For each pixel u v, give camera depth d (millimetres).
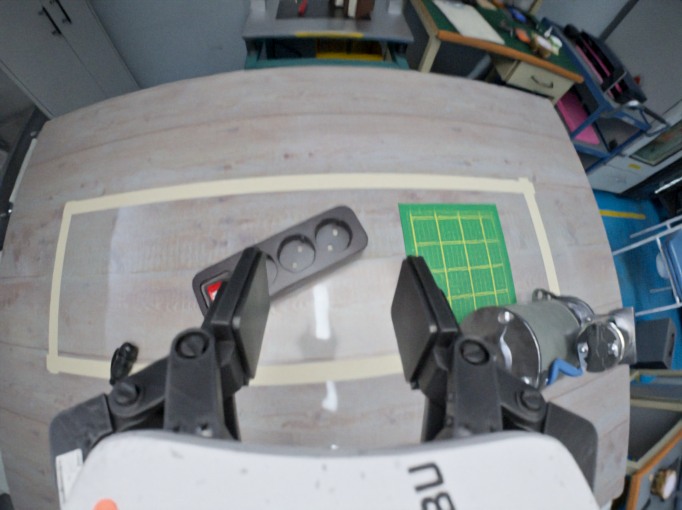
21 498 233
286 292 414
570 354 269
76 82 752
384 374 414
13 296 369
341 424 388
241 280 80
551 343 249
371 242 471
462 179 525
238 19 1101
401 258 468
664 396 688
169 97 532
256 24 773
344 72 584
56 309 380
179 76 1387
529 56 778
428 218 490
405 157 526
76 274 405
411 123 553
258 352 91
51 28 508
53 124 496
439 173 523
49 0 433
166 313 409
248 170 490
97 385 357
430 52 856
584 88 1252
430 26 792
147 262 428
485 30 782
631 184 1446
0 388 305
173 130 505
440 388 71
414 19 1170
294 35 778
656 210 1815
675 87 624
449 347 74
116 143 489
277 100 543
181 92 538
